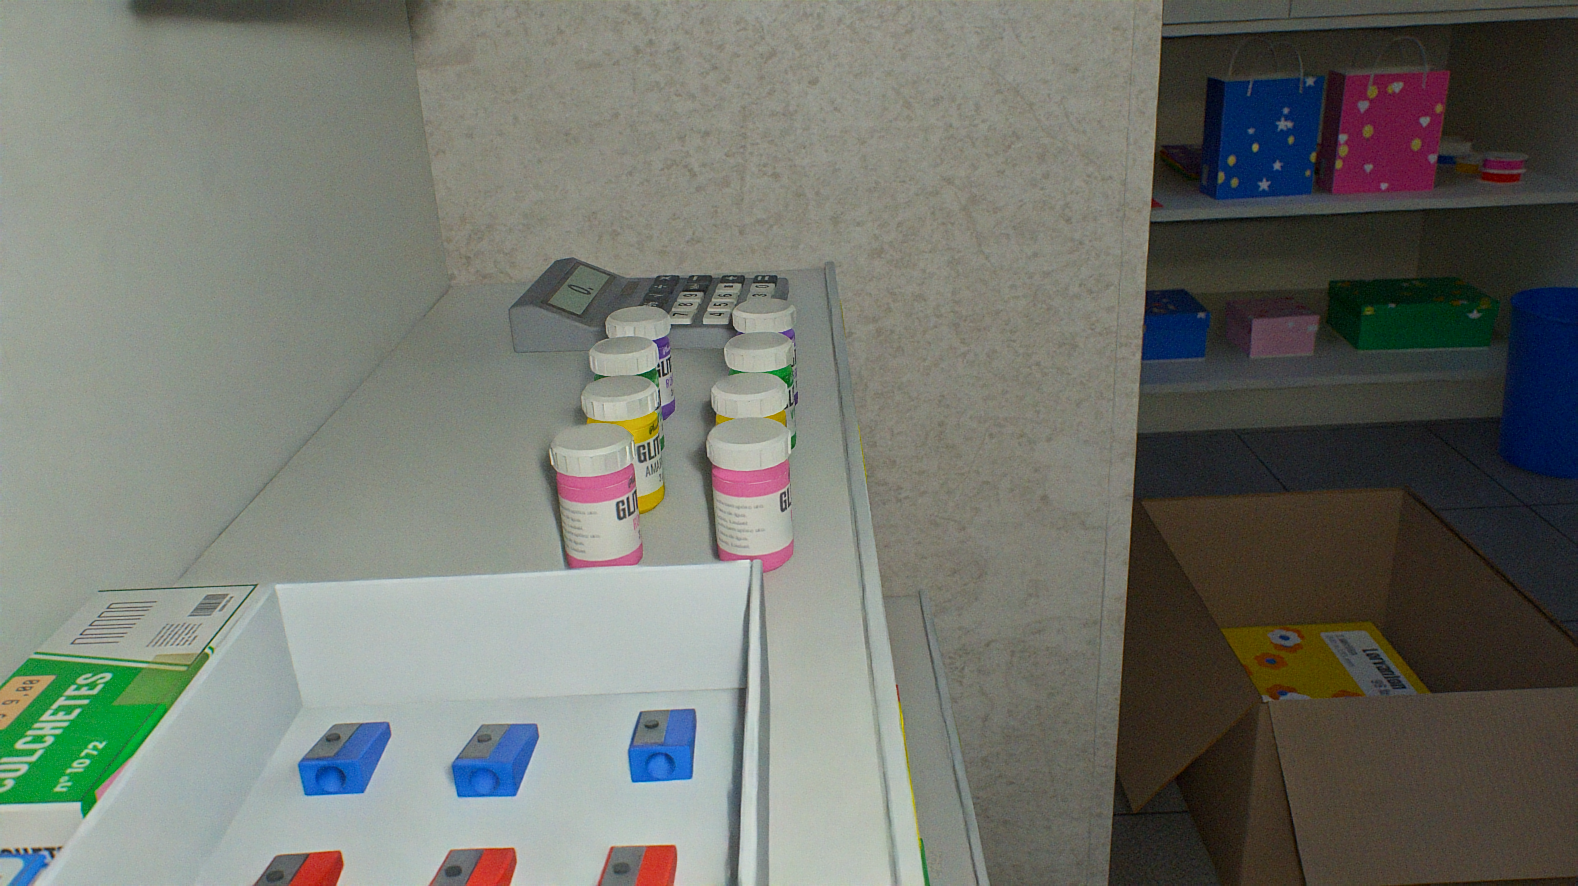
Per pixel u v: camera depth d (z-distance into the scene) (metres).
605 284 0.739
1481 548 1.818
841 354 0.639
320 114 0.611
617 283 0.750
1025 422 0.886
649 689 0.361
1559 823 1.030
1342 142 2.117
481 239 0.834
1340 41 2.519
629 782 0.323
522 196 0.823
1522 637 1.231
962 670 0.966
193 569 0.457
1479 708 1.076
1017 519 0.916
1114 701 0.977
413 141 0.758
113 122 0.424
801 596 0.417
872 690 0.366
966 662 0.963
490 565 0.449
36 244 0.378
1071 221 0.831
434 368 0.662
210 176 0.493
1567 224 2.158
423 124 0.780
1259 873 1.158
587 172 0.817
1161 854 1.260
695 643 0.355
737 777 0.323
